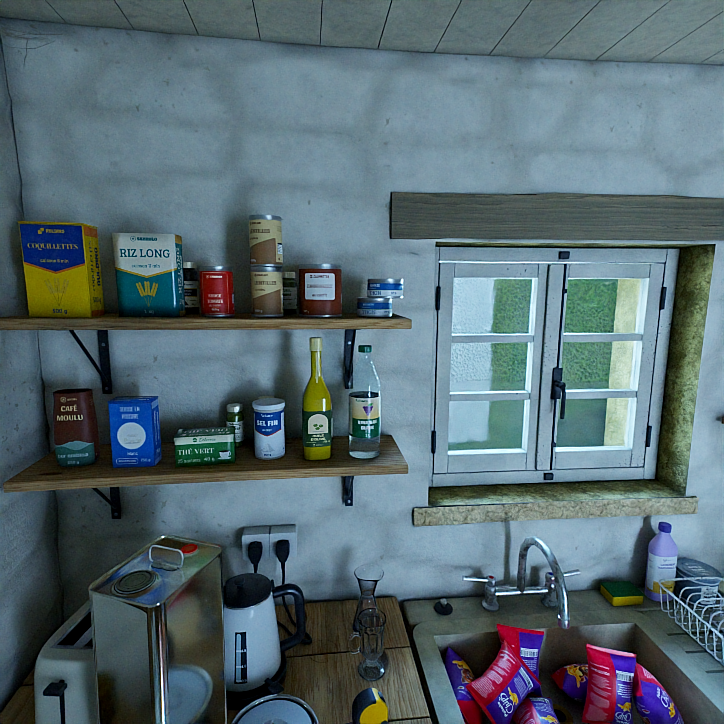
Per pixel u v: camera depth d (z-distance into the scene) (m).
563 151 1.273
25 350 1.138
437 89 1.201
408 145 1.222
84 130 1.128
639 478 1.574
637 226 1.309
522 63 1.223
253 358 1.252
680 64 1.262
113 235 1.026
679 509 1.465
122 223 1.172
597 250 1.436
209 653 0.901
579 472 1.545
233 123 1.168
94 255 1.030
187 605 0.830
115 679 0.810
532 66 1.225
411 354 1.299
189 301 1.146
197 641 0.864
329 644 1.211
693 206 1.319
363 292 1.264
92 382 1.223
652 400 1.535
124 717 0.815
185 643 0.832
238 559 1.340
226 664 1.037
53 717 0.927
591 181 1.287
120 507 1.267
